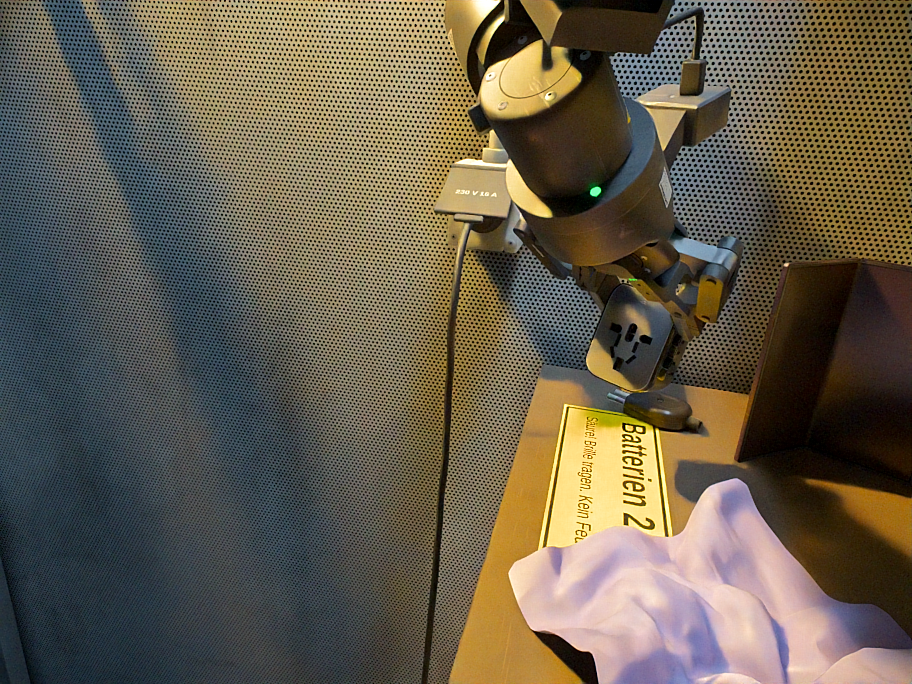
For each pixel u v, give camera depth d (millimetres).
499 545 376
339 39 594
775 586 347
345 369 718
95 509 895
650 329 407
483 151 570
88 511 900
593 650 263
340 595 840
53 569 960
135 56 649
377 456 749
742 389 615
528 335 649
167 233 713
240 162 661
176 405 796
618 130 272
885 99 509
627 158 287
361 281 675
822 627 303
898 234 539
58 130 701
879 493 457
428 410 710
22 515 935
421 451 731
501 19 273
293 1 593
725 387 618
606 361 423
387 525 781
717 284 318
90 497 889
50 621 1004
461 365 680
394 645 846
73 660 1024
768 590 346
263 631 898
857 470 484
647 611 296
